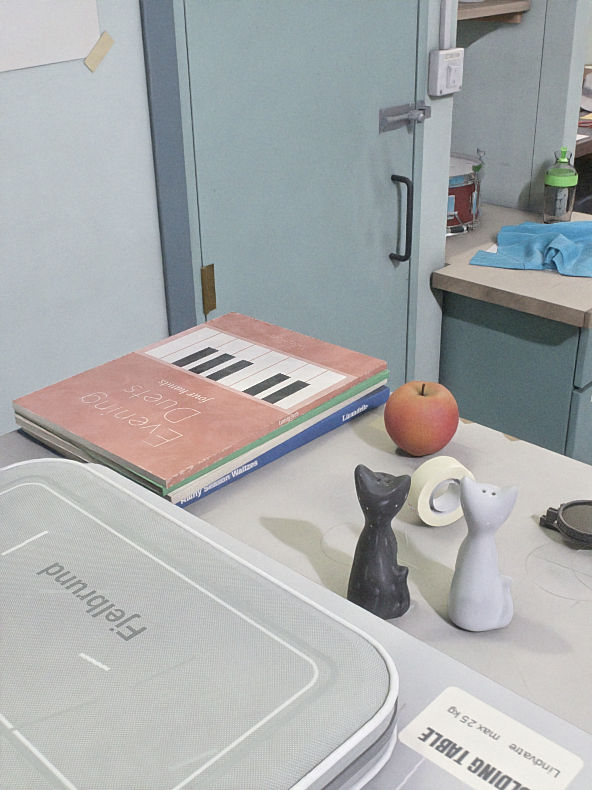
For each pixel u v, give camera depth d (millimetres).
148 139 1218
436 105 1648
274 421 858
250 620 540
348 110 1481
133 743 461
